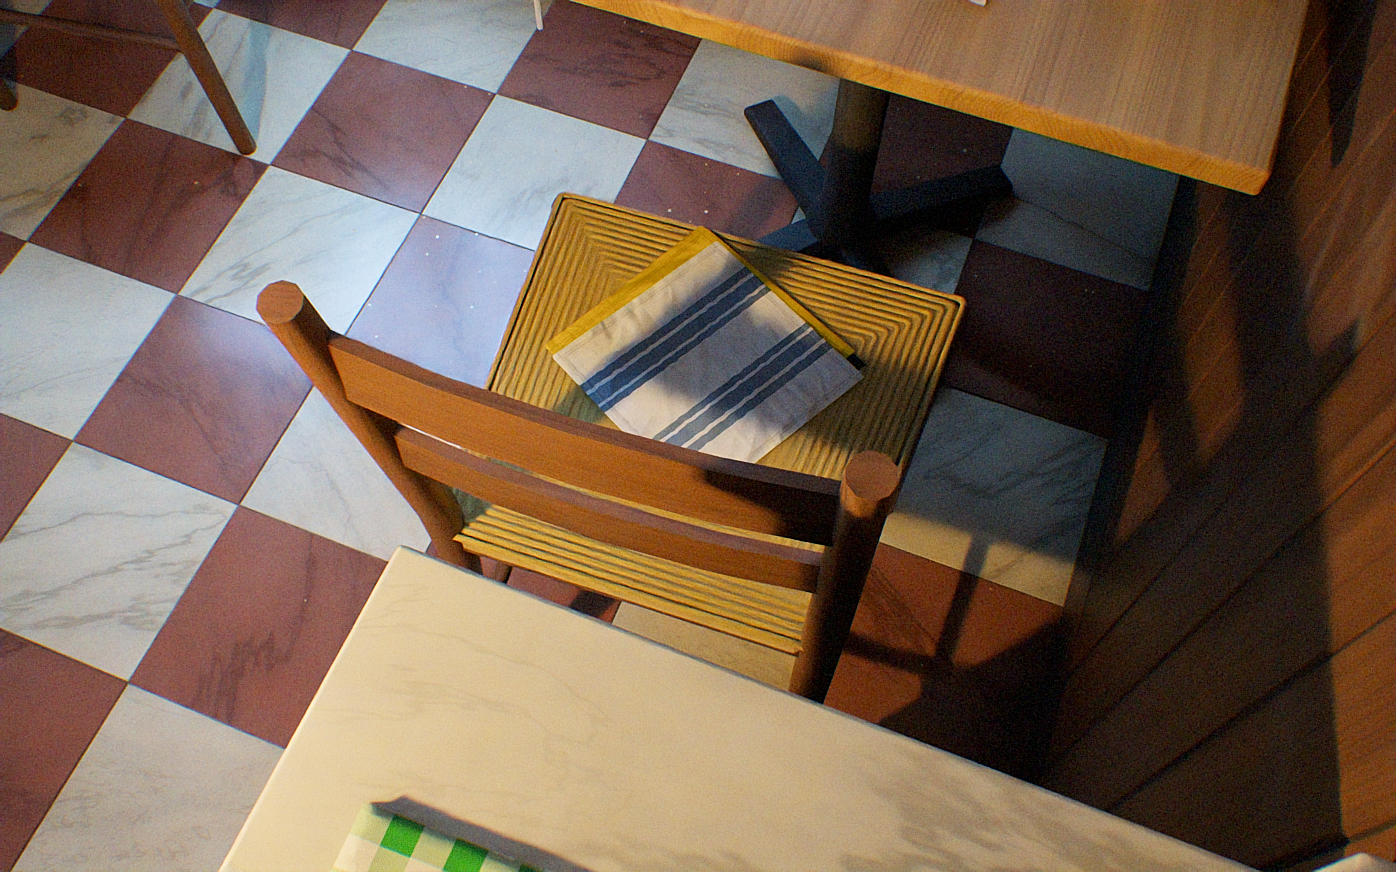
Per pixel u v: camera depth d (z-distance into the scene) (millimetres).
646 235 1253
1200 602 934
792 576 866
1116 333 1737
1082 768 1132
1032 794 558
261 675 1512
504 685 583
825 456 1135
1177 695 908
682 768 564
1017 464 1641
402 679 584
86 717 1488
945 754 567
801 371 1173
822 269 1232
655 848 548
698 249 1239
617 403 1158
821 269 1232
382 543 1593
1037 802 556
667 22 1029
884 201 1775
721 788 560
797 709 577
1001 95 966
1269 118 953
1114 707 1100
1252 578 835
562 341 1190
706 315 1203
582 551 1093
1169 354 1436
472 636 594
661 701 579
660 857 546
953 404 1685
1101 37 994
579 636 594
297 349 736
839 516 705
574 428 721
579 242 1251
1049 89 968
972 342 1731
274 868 545
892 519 1605
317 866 545
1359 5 1103
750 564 864
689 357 1182
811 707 577
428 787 561
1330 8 1220
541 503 883
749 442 1138
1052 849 547
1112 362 1715
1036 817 553
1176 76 974
